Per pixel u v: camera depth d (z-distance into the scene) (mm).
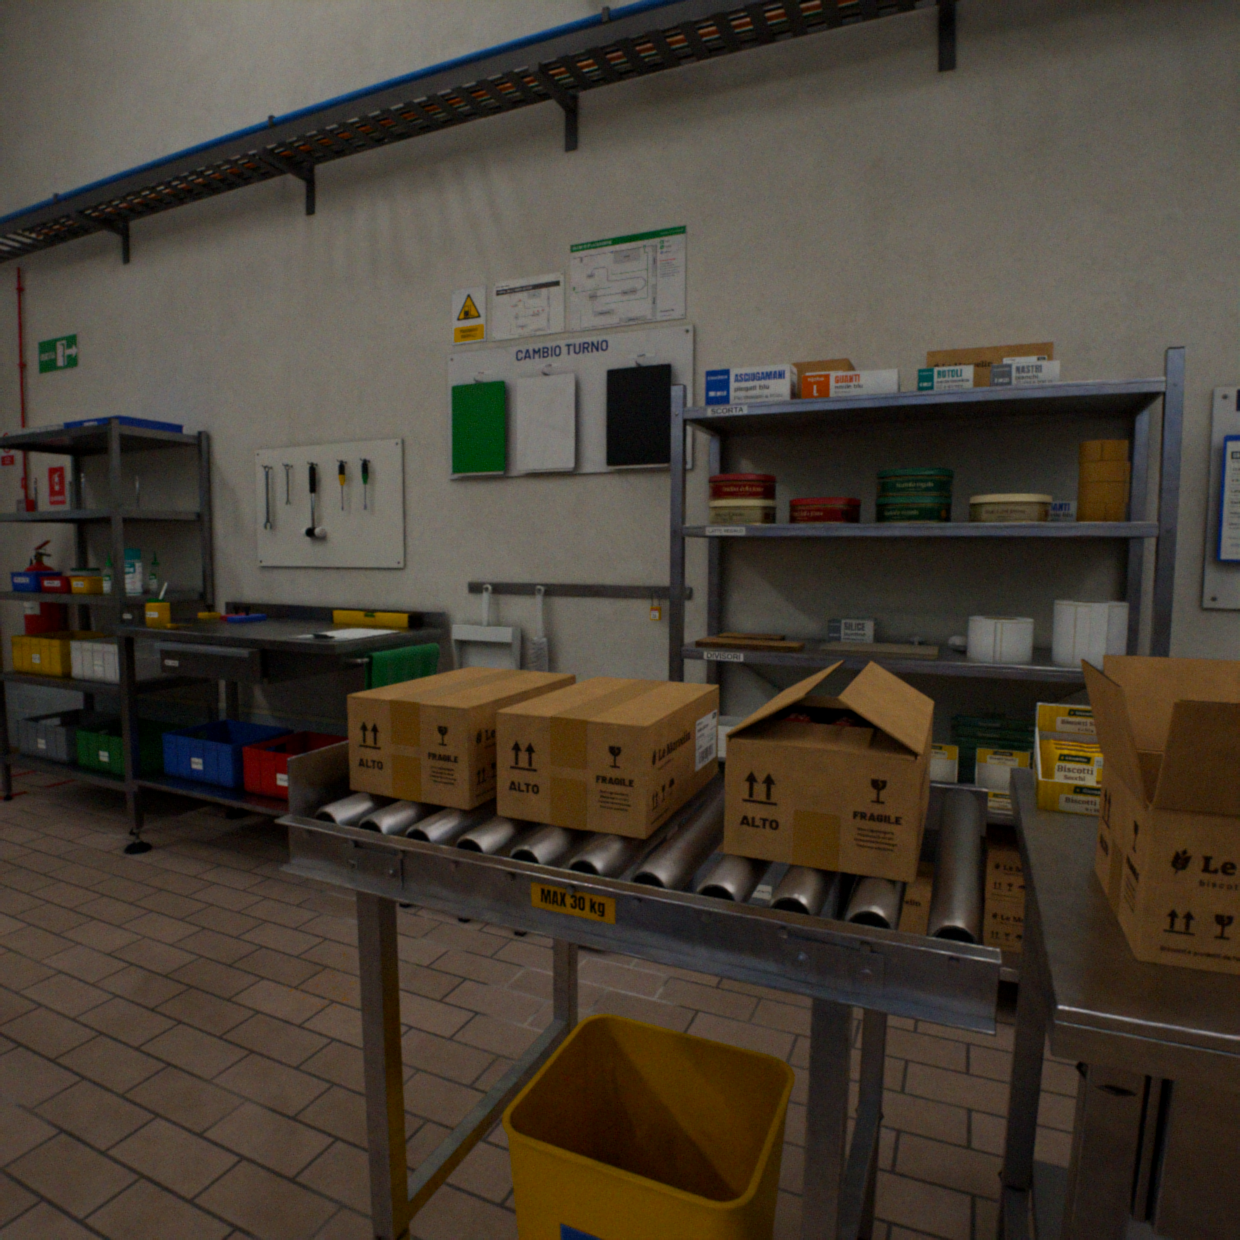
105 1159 1458
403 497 3042
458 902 891
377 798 1069
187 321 3474
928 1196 1397
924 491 1934
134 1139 1515
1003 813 1878
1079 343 2069
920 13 2155
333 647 2460
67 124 3747
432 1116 1612
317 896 2665
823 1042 713
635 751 895
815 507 2043
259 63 3188
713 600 2507
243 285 3313
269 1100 1647
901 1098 1666
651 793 910
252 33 3194
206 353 3437
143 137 3517
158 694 3755
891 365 2273
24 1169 1419
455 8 2779
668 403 2528
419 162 2893
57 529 4001
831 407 1971
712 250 2464
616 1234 964
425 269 2918
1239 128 1874
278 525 3311
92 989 2052
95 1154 1469
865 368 2304
